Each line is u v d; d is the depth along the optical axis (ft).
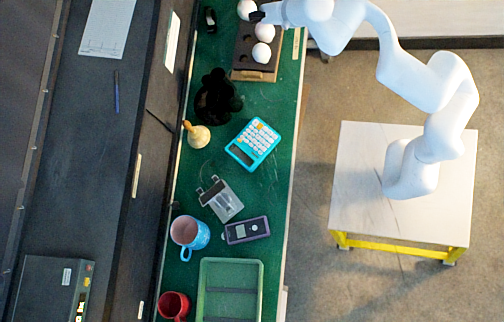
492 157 8.137
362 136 6.585
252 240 6.116
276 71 6.513
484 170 8.119
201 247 6.179
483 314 7.675
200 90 6.655
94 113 5.721
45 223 5.545
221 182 5.988
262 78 6.529
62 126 5.774
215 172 6.414
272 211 6.141
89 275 5.198
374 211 6.342
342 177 6.523
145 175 5.812
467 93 4.528
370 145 6.536
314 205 8.576
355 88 8.877
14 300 5.420
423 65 4.266
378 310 7.995
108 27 5.933
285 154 6.266
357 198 6.422
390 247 7.521
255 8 6.448
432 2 7.548
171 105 6.291
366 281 8.127
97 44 5.914
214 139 6.518
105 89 5.760
